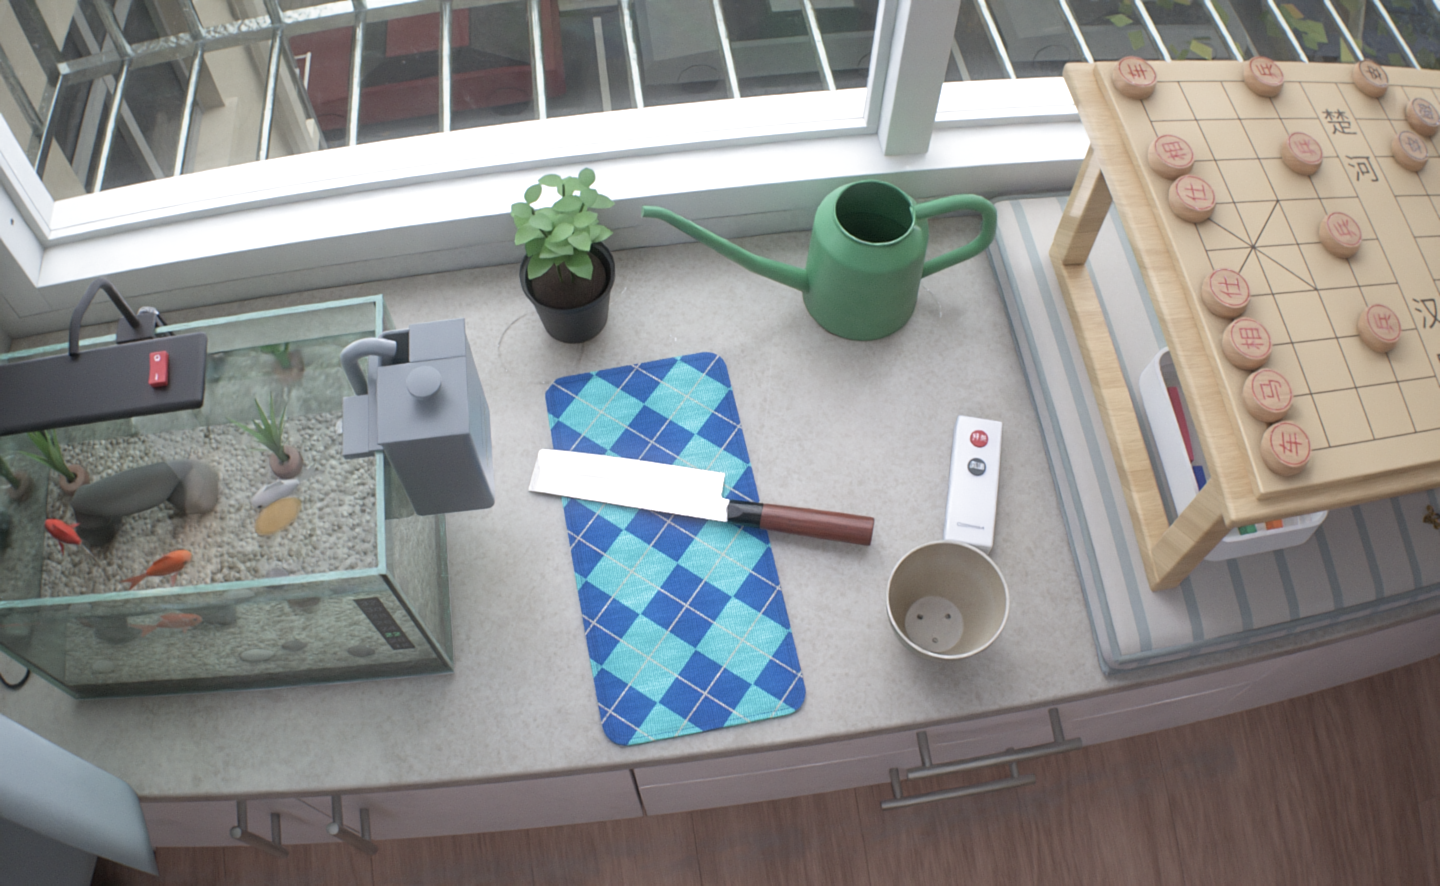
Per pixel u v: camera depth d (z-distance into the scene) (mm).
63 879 789
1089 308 1067
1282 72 893
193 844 1248
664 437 1080
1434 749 1356
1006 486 1059
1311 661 1141
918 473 1066
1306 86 907
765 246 1180
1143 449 1000
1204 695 1176
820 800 1369
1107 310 1092
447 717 968
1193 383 787
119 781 853
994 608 960
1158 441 998
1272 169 862
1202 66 912
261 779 940
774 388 1107
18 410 724
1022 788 1369
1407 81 919
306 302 1157
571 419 1089
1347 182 858
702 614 1004
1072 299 1073
